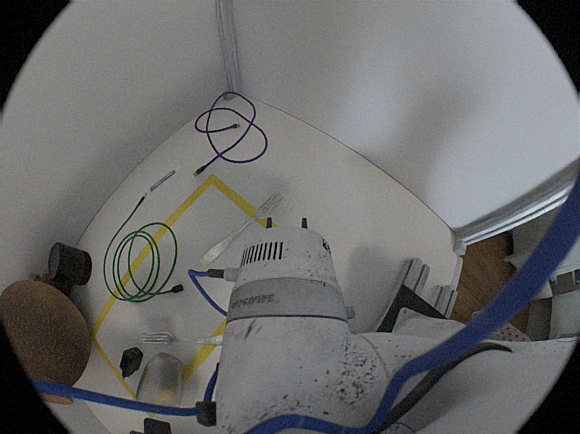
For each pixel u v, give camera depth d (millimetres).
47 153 106
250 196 340
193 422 155
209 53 306
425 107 216
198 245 295
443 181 292
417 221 351
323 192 357
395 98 243
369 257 312
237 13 228
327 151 401
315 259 114
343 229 330
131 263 264
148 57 195
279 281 84
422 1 77
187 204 323
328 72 280
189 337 231
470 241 296
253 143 394
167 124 363
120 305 227
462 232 323
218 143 389
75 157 177
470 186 246
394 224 343
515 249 965
